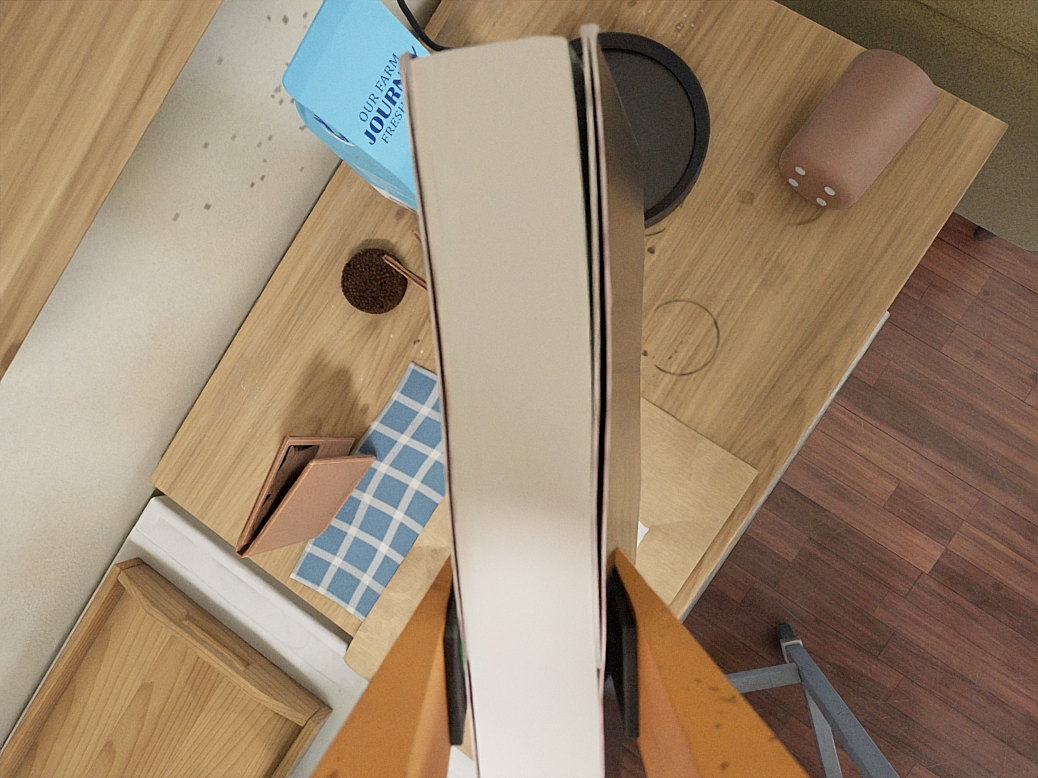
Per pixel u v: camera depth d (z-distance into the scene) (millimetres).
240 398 682
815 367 596
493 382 92
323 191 714
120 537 751
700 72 620
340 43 418
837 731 983
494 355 91
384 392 658
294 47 559
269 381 678
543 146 83
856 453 1393
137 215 517
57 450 586
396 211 662
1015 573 1338
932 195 585
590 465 93
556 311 88
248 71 531
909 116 529
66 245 243
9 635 674
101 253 508
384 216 664
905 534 1373
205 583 704
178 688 695
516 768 108
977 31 841
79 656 704
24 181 229
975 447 1357
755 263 607
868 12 897
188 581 707
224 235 618
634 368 208
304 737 644
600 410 94
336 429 665
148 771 698
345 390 665
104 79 225
